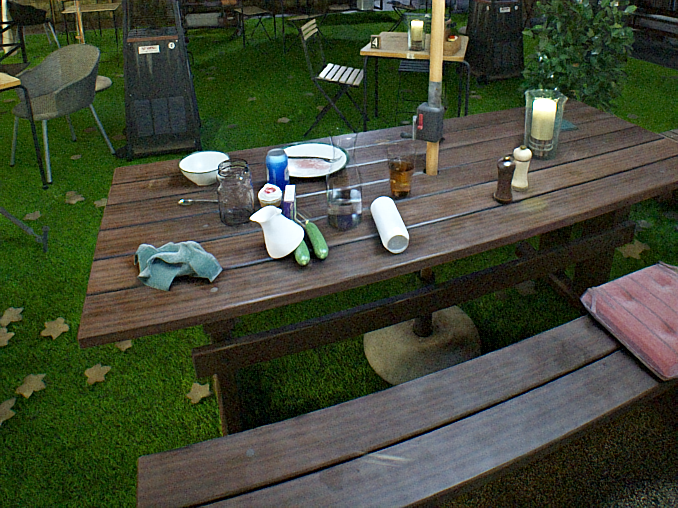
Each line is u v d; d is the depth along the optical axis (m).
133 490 1.197
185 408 1.480
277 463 0.913
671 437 1.324
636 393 1.050
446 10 10.036
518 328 1.841
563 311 1.920
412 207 1.352
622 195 1.390
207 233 1.218
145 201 1.360
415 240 1.200
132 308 0.946
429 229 1.246
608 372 1.118
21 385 1.486
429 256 1.138
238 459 0.918
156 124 3.273
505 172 1.339
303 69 5.572
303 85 4.996
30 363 1.597
